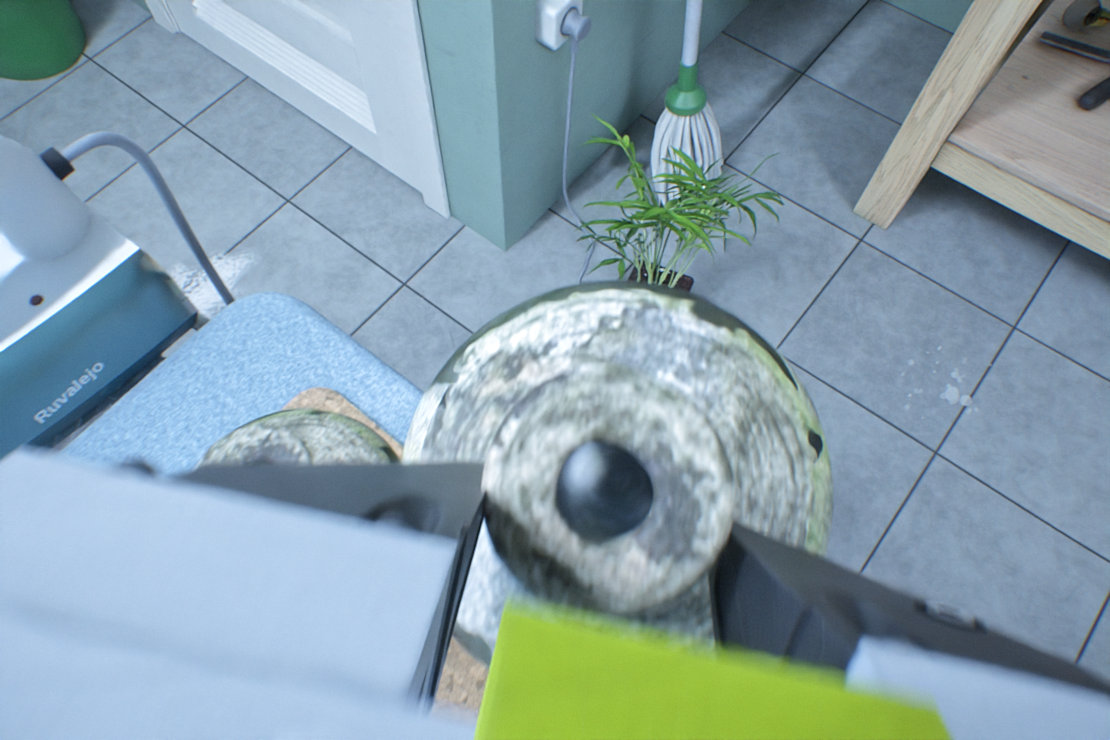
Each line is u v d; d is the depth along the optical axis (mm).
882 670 71
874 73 1679
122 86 1682
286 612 63
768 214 1523
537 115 1280
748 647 106
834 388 1363
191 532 70
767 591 103
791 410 149
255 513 74
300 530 73
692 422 111
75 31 1690
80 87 1682
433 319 1429
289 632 61
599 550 113
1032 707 70
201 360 405
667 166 1439
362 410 392
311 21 1339
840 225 1510
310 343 409
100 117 1645
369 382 399
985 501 1272
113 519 69
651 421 112
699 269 1470
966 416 1337
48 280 374
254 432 247
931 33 1729
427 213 1533
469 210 1464
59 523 67
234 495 82
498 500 115
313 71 1495
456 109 1242
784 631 94
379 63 1294
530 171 1377
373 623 64
